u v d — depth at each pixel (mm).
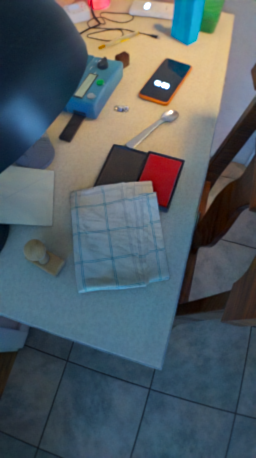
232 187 460
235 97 1052
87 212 470
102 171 508
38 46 92
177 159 500
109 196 478
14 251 458
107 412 988
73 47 108
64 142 543
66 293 427
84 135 548
